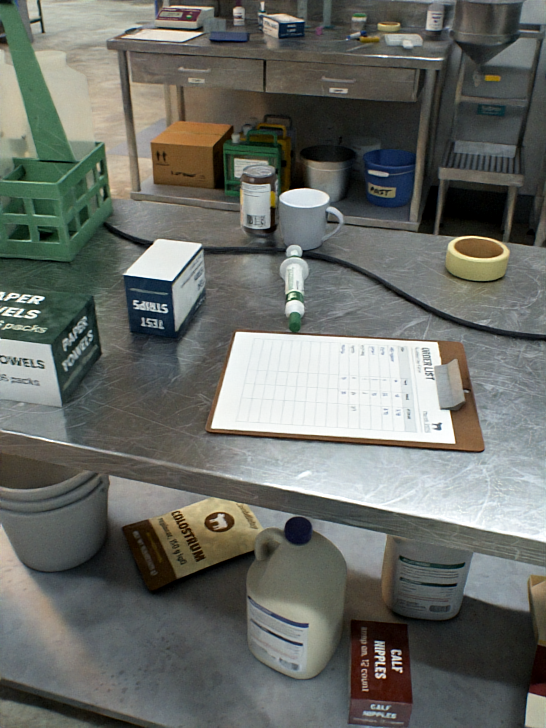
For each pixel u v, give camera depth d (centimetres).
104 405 87.2
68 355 86.6
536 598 137.4
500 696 124.0
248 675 127.3
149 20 876.5
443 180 307.7
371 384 90.1
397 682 118.1
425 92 276.1
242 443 81.3
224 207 325.5
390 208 318.4
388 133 354.6
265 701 123.3
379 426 83.2
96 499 140.9
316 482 76.1
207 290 111.5
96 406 87.0
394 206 318.5
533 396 88.7
